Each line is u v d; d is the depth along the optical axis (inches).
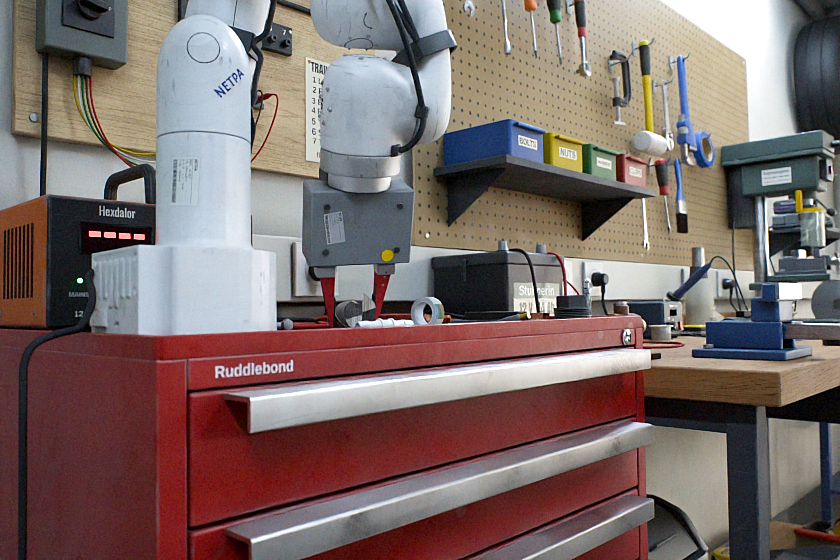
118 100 36.16
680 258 84.35
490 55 58.73
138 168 29.03
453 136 52.91
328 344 22.02
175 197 22.86
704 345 43.24
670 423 39.20
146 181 28.53
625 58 72.85
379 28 25.47
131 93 36.67
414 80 24.74
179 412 18.36
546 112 64.51
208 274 21.78
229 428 19.40
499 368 26.15
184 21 23.36
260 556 18.41
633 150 76.64
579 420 32.44
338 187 26.24
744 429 36.29
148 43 37.44
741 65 102.36
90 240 26.00
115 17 34.81
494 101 58.88
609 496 34.20
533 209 62.39
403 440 24.22
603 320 34.37
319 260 26.88
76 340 21.68
